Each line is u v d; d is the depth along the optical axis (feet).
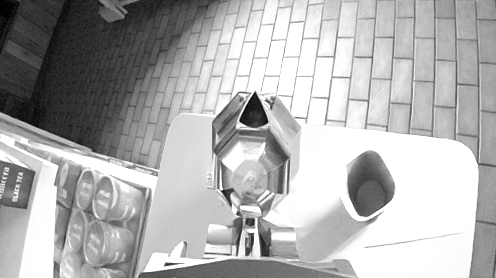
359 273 1.262
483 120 3.418
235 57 5.764
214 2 6.513
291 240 0.689
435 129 3.717
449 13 3.944
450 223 1.125
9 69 9.522
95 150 7.448
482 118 3.429
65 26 11.108
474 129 3.456
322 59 4.826
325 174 1.454
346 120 4.381
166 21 7.250
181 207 1.843
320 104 4.652
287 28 5.330
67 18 11.245
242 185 0.688
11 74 9.618
